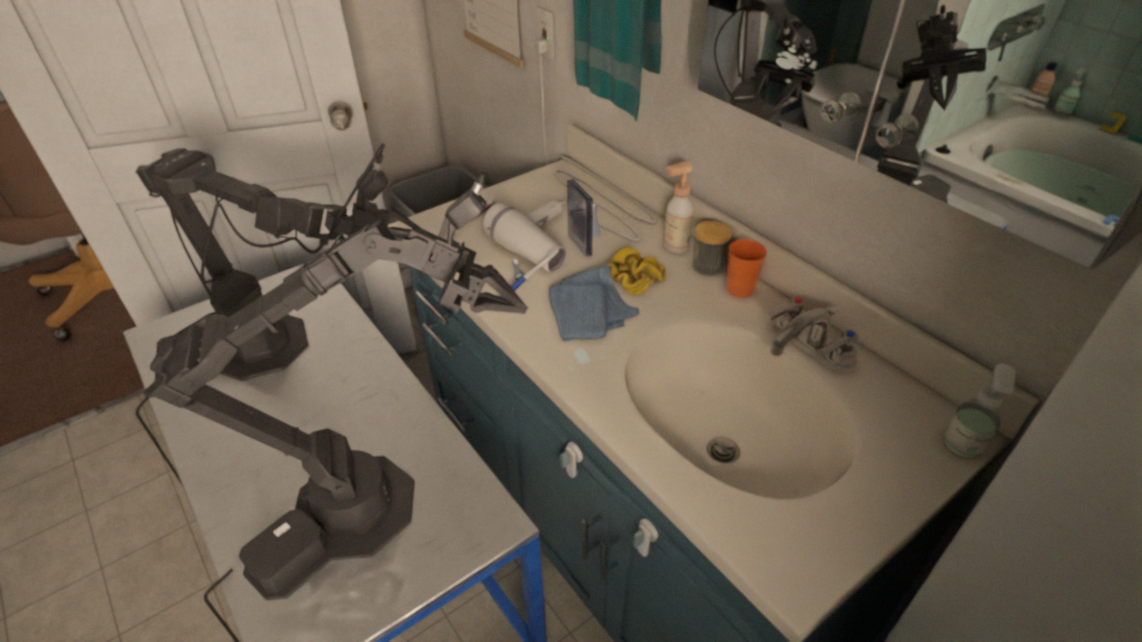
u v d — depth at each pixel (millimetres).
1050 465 711
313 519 1195
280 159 1923
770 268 1419
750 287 1397
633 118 1608
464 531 1184
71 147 1764
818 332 1263
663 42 1430
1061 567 750
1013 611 828
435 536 1177
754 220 1430
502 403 1571
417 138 2474
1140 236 889
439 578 1121
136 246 1979
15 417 2311
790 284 1392
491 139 2224
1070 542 729
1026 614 814
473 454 1305
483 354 1538
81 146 1768
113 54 1656
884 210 1174
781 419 1339
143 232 1967
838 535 1012
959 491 1080
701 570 1129
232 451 1317
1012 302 1061
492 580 1644
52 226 2312
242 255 2083
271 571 1075
